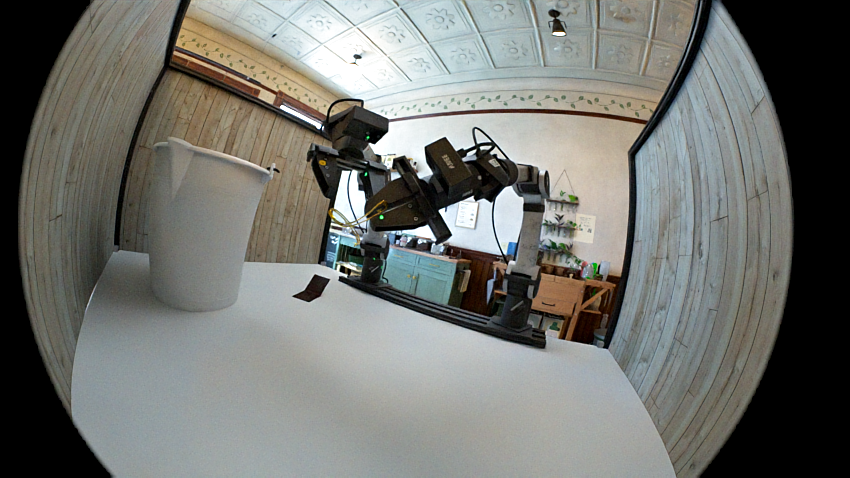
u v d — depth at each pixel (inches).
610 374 12.56
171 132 17.92
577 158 78.75
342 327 18.57
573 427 7.46
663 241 11.79
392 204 13.43
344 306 23.90
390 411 9.39
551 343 20.69
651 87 52.71
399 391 11.29
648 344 10.26
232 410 6.08
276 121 30.94
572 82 78.21
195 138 21.07
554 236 81.54
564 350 18.69
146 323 7.74
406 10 65.80
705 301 5.00
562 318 66.37
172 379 5.58
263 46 87.85
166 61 13.03
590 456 4.84
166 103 16.07
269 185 32.32
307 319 18.27
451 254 99.55
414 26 73.95
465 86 109.21
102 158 6.11
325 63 105.72
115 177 10.35
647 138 14.72
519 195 23.84
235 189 13.96
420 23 72.01
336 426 7.54
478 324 23.29
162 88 14.80
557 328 61.72
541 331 22.45
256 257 31.94
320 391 9.74
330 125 17.70
